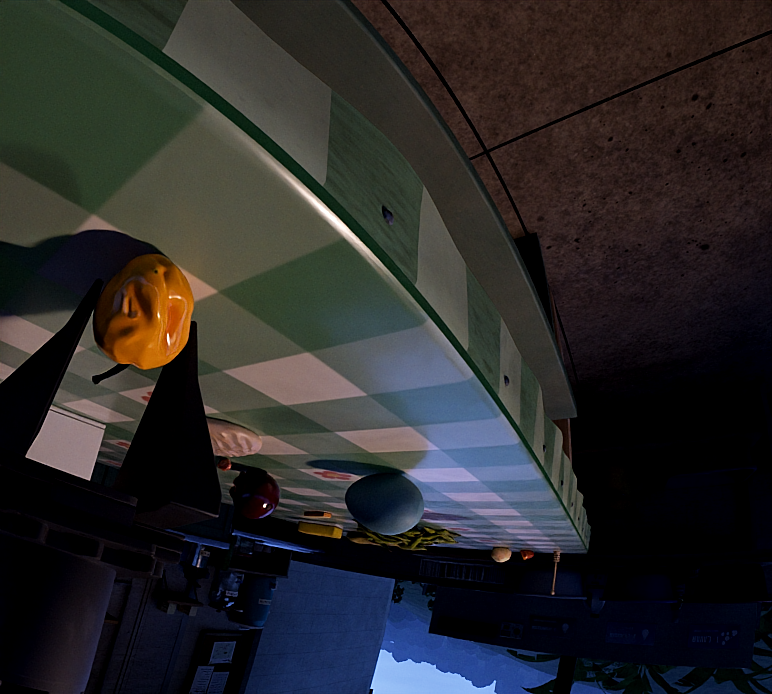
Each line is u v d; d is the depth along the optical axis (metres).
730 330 0.610
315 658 3.455
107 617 2.324
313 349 0.189
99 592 0.144
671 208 0.508
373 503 0.338
